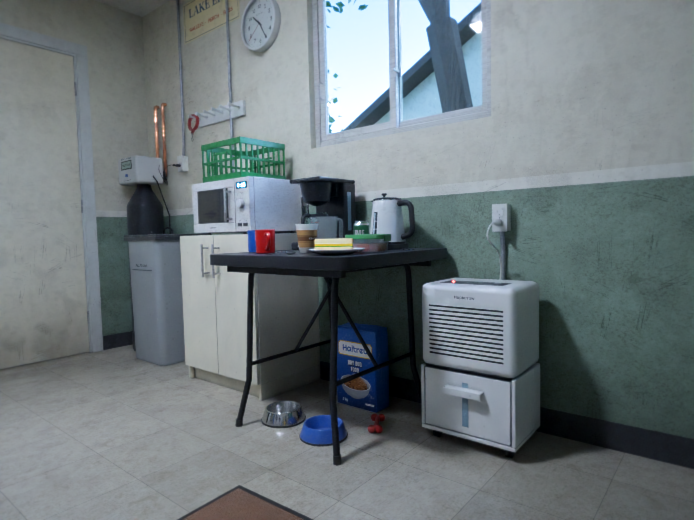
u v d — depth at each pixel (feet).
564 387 5.815
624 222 5.300
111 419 6.781
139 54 11.551
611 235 5.390
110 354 10.588
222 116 9.714
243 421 6.596
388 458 5.419
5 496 4.801
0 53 9.376
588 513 4.289
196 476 5.113
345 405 7.118
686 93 4.877
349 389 7.063
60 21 10.190
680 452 5.085
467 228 6.501
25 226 9.765
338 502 4.556
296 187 8.208
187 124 10.201
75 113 10.463
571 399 5.771
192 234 9.861
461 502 4.509
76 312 10.558
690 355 4.987
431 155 6.786
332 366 5.398
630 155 5.225
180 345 9.763
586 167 5.513
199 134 10.364
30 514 4.476
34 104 9.848
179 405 7.281
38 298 9.973
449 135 6.589
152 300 9.532
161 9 11.027
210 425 6.483
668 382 5.126
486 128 6.246
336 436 5.330
